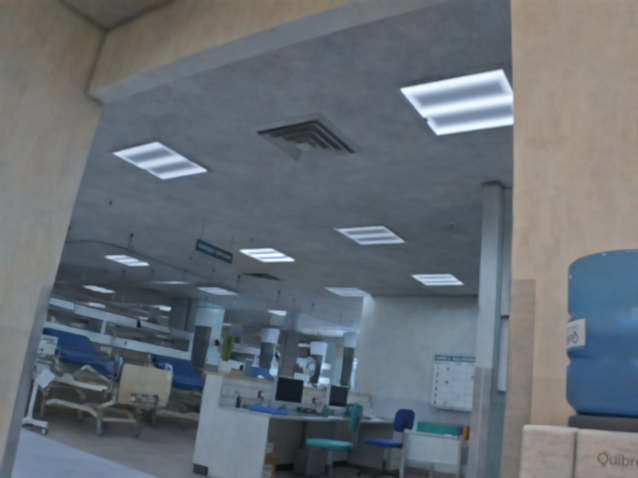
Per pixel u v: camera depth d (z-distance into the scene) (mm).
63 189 2541
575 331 874
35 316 2376
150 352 10329
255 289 9719
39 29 2449
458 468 3577
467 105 2841
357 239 5902
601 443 717
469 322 7823
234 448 5252
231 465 5205
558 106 1296
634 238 1105
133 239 7263
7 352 2249
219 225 6085
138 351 10137
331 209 5106
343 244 6197
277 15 2011
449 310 8049
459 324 7895
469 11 2158
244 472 5099
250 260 7558
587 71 1281
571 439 742
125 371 7027
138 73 2429
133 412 9913
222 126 3467
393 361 8262
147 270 9340
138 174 4492
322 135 3418
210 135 3615
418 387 7911
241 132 3519
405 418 6722
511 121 2929
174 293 11508
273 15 2025
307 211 5247
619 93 1219
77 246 8206
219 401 5557
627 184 1148
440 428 3809
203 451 5443
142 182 4672
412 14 2229
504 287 3889
